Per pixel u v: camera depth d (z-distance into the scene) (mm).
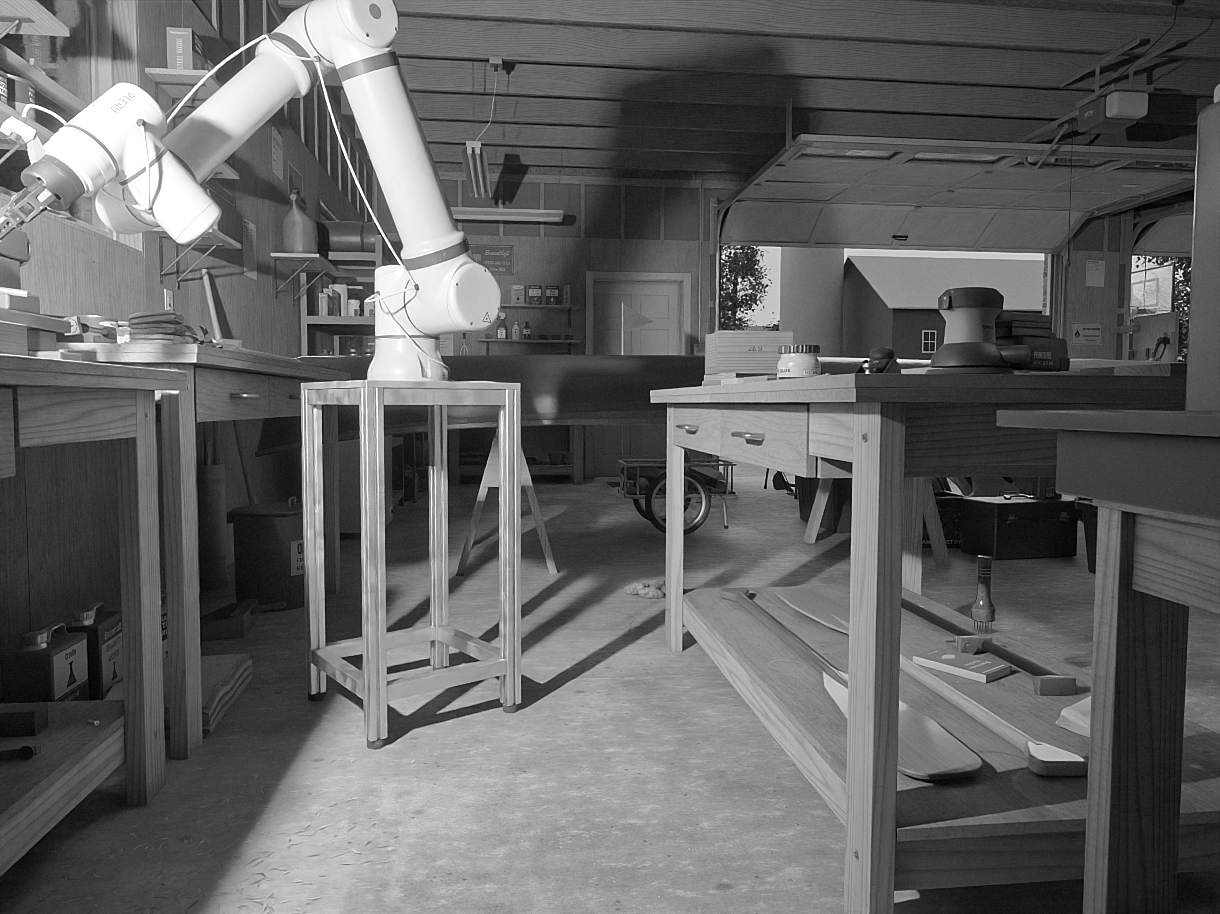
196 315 3513
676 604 2623
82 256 2571
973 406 1188
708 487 5061
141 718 1610
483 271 1945
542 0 4955
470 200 8309
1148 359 8801
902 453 1153
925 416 1181
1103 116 5502
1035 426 729
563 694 2244
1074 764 1344
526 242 8377
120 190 1491
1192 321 906
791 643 2029
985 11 5266
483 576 3764
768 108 6988
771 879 1375
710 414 2102
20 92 1977
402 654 2596
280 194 4825
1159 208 9146
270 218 4619
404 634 2329
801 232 8486
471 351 8378
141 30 2992
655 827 1542
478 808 1612
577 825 1549
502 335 8255
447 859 1432
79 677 2008
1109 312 9131
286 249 4664
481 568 3946
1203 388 892
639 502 5407
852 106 6447
